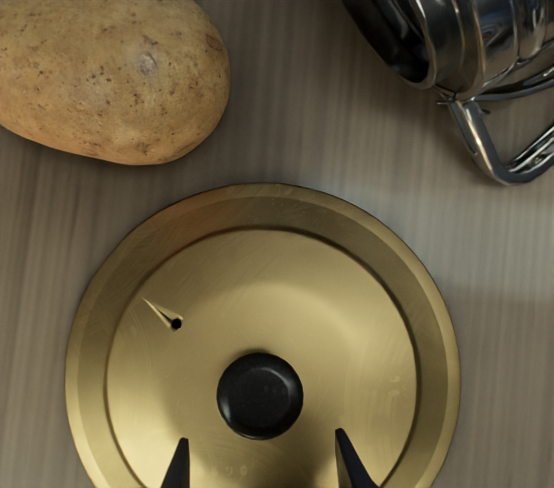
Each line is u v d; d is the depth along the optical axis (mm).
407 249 285
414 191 294
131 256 284
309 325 272
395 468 277
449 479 292
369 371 273
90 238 295
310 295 273
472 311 293
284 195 285
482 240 294
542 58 295
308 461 272
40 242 296
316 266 276
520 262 293
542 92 295
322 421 272
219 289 274
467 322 293
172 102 232
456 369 283
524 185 294
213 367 272
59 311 295
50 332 295
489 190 294
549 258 293
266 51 296
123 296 281
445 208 294
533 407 292
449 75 253
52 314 295
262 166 295
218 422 272
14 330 295
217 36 247
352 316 274
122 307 280
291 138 295
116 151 244
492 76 228
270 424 249
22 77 235
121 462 279
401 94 295
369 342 274
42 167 296
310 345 272
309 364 272
